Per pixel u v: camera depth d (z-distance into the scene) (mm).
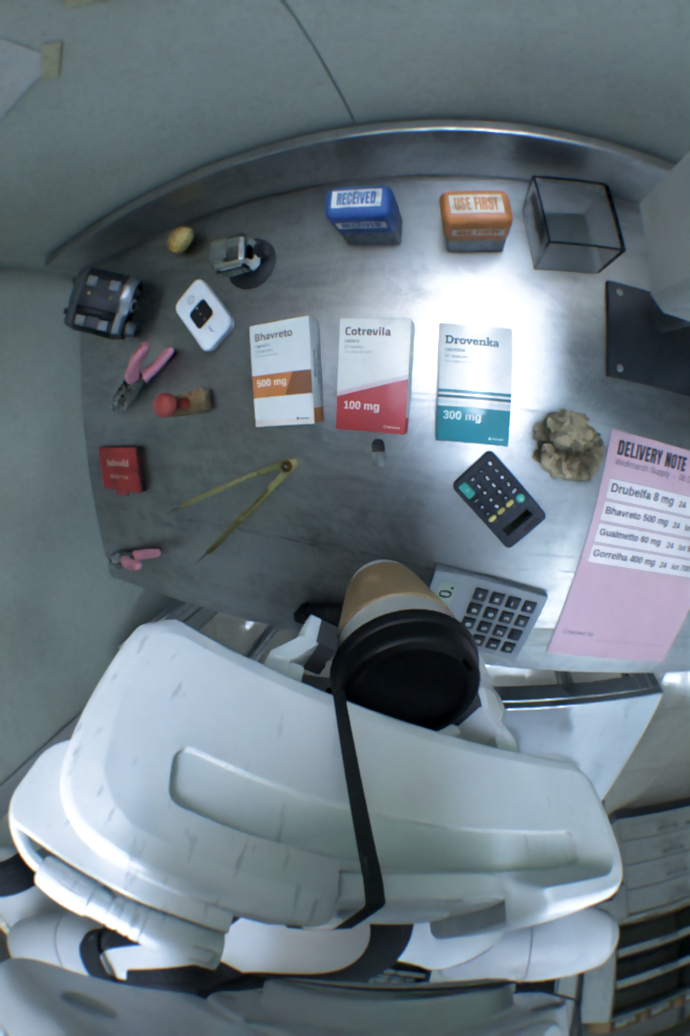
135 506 553
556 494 355
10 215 205
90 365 498
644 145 124
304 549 472
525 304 304
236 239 312
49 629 549
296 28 82
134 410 493
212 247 306
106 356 481
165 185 276
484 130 182
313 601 495
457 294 323
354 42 100
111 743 57
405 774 88
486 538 395
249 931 96
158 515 540
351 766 79
